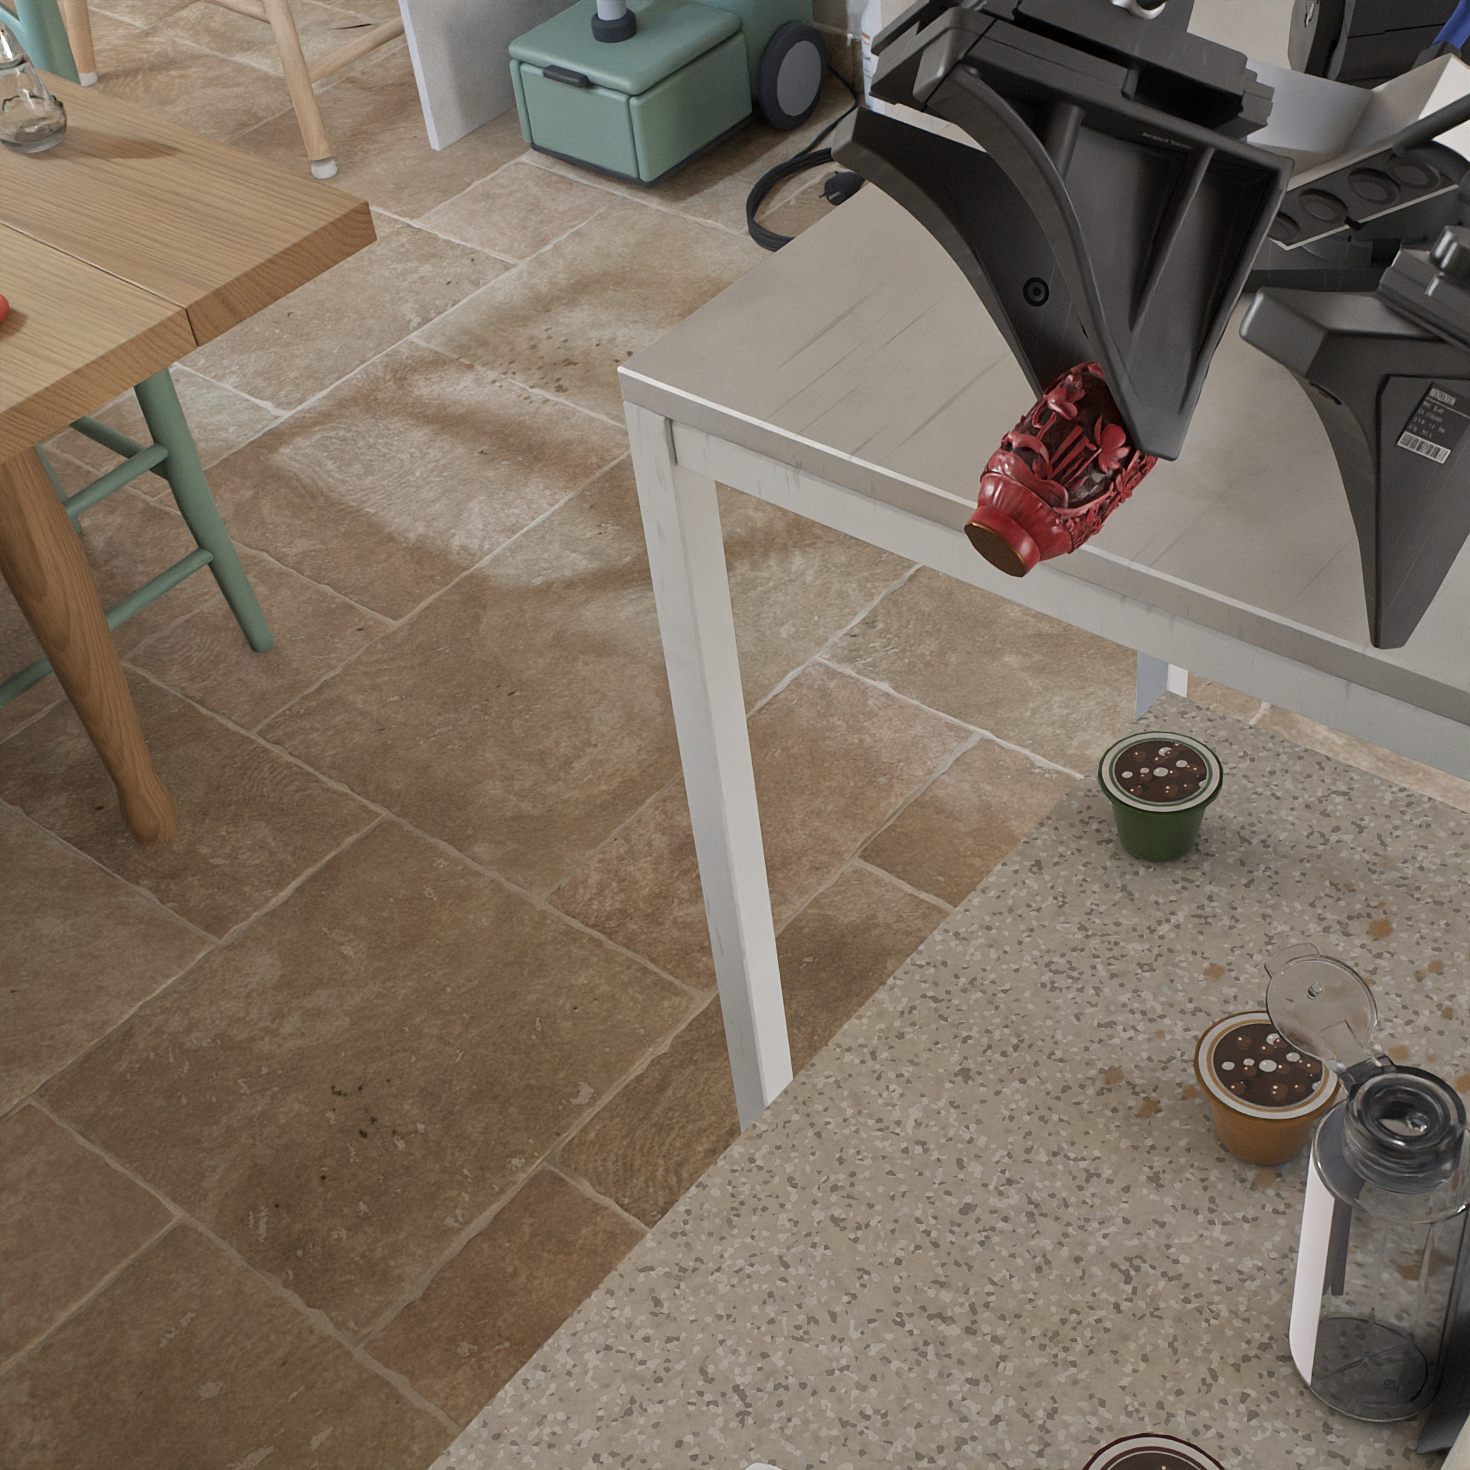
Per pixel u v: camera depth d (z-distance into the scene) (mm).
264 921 1946
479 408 2548
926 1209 558
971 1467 505
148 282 1288
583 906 1917
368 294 2772
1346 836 641
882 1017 607
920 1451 509
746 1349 534
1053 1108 578
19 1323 1657
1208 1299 531
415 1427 1552
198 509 2093
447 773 2070
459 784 2056
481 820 2015
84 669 1877
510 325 2681
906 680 2101
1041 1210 554
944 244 612
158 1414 1585
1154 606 725
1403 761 1946
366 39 3028
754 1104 1158
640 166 2808
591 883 1937
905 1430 513
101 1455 1566
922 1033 602
